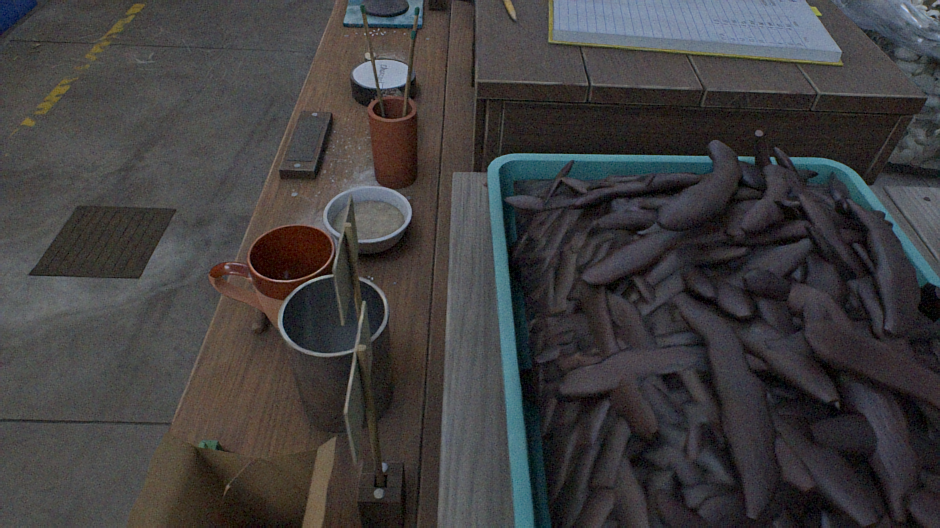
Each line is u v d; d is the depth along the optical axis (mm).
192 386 615
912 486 268
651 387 306
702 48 592
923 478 281
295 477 442
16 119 2274
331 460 390
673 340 325
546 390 354
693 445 283
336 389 534
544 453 331
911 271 337
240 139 2241
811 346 285
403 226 731
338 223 752
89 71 2538
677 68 572
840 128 579
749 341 306
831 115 570
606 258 372
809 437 279
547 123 575
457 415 397
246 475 440
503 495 361
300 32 2863
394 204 782
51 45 2680
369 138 932
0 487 1310
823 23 657
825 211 402
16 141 2178
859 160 604
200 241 1860
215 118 2331
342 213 766
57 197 1976
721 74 567
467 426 392
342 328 611
